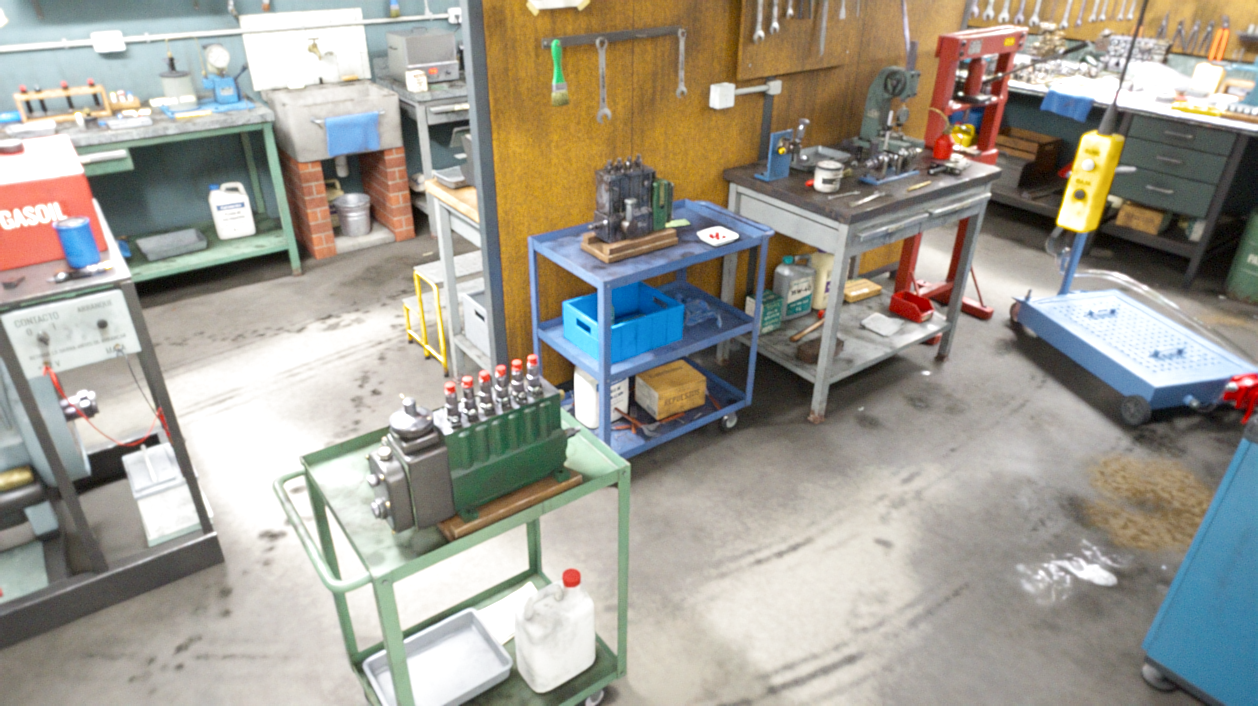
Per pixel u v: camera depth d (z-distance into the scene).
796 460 3.013
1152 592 2.449
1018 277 4.497
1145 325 3.611
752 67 3.026
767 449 3.072
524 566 2.525
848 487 2.877
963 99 3.539
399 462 1.422
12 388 2.269
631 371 2.638
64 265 2.095
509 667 1.980
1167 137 4.223
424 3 4.885
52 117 3.812
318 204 4.508
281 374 3.527
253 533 2.647
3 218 2.013
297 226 4.789
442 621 2.170
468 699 1.953
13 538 2.618
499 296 2.811
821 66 3.247
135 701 2.092
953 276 4.116
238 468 2.946
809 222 2.985
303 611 2.360
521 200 2.703
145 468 2.451
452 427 1.451
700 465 2.982
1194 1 4.750
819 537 2.650
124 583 2.364
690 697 2.115
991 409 3.326
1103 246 4.912
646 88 2.821
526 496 1.584
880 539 2.644
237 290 4.274
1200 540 1.932
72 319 2.009
